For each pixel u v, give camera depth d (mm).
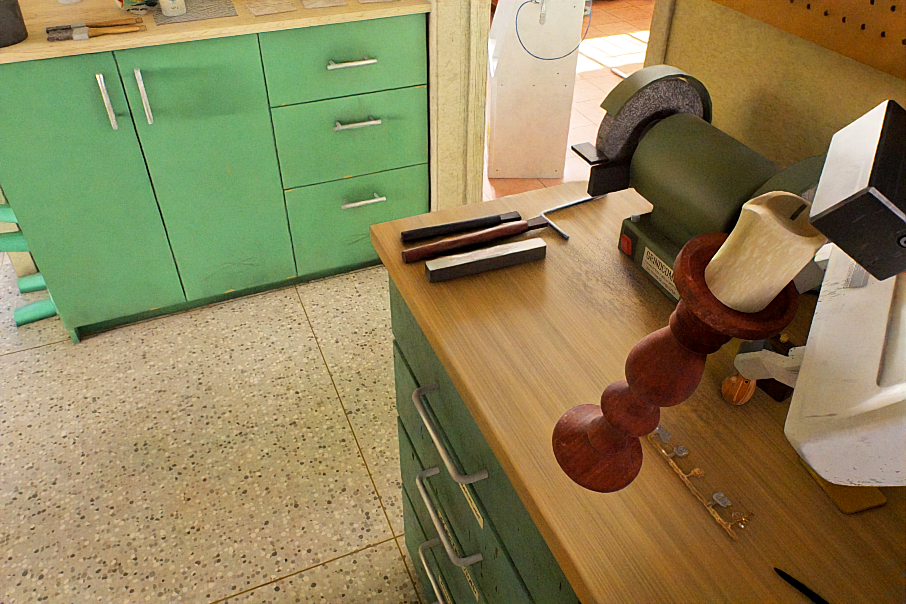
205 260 2054
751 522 603
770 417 697
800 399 333
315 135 1958
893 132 307
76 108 1678
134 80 1692
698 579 562
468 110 2045
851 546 586
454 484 953
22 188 1738
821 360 341
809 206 361
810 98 841
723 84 966
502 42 2741
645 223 883
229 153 1892
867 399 308
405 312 978
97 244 1898
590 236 949
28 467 1719
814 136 848
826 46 779
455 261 868
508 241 939
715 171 756
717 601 548
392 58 1914
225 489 1672
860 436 298
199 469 1717
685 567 570
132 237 1925
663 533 594
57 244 1855
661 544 586
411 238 933
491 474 786
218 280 2111
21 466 1722
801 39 833
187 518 1609
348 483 1687
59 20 1722
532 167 2835
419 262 900
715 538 591
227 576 1499
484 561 904
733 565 572
